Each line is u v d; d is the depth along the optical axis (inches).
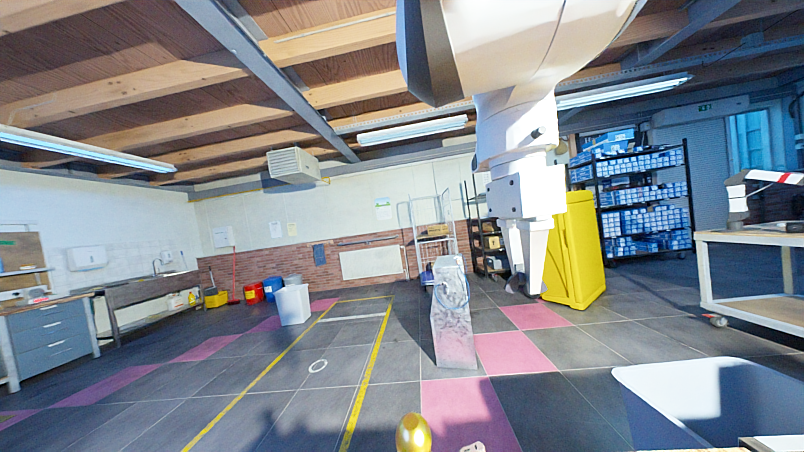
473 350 56.85
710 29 83.69
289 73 74.20
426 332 79.77
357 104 98.95
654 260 121.72
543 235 8.62
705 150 138.52
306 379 63.18
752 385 22.77
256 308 142.20
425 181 157.71
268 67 61.48
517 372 53.97
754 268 92.88
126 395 68.25
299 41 59.92
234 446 45.12
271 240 171.26
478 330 75.94
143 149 110.79
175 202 162.87
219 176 167.33
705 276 60.26
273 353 80.86
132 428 54.18
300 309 105.46
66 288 107.74
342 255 156.11
